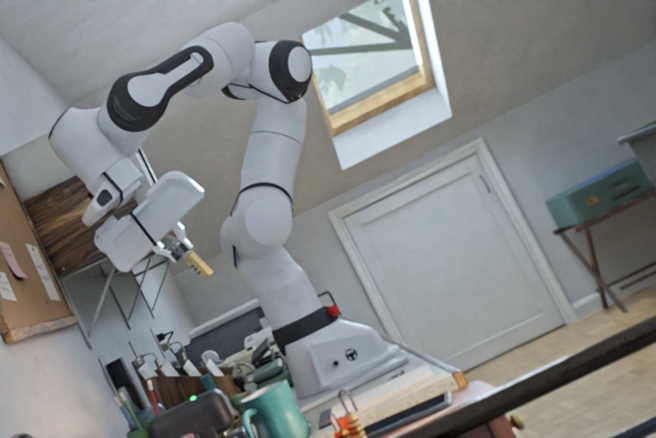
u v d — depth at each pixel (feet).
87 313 8.210
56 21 11.667
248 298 18.952
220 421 6.035
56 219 7.467
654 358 13.379
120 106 5.532
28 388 5.371
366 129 18.522
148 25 13.595
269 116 6.632
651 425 4.115
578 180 18.533
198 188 5.591
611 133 18.542
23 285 6.206
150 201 5.629
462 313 18.581
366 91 18.452
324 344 6.294
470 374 18.100
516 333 18.434
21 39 11.697
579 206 17.121
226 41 6.265
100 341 8.177
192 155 17.250
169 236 9.378
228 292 18.997
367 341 6.314
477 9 16.908
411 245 18.767
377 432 4.736
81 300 8.227
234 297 18.979
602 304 18.095
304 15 15.981
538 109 18.704
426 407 4.712
